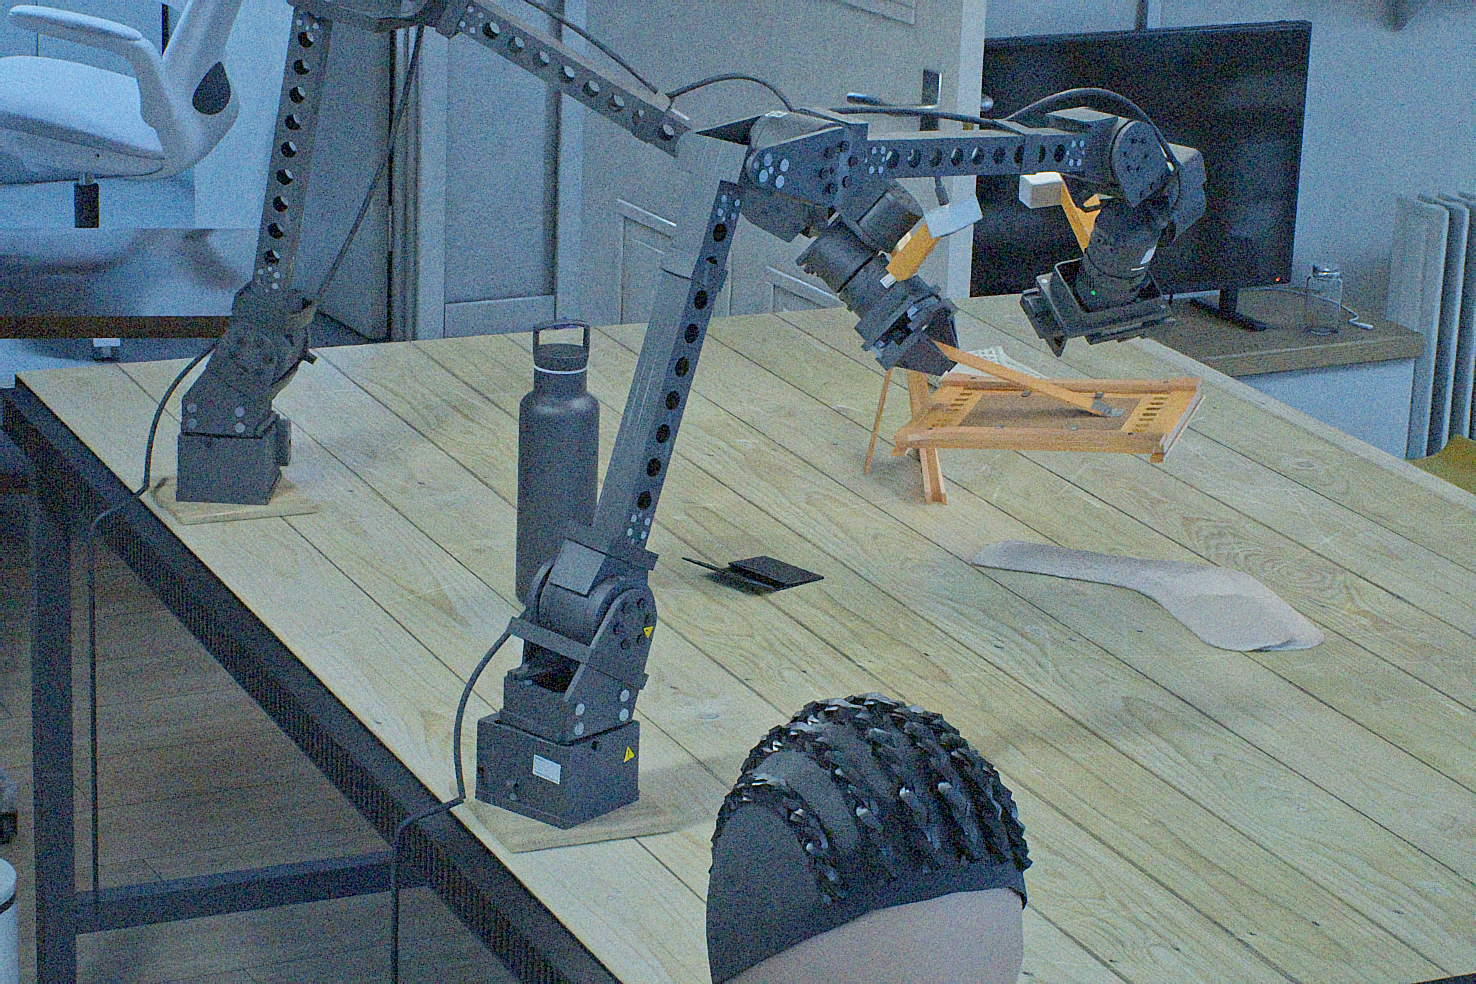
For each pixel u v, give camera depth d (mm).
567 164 7550
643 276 5684
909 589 3565
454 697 3242
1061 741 3194
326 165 7674
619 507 2959
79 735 5455
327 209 7695
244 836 5118
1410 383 6181
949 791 1833
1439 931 2840
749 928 1857
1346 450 4070
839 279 3556
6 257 6308
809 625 3456
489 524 3709
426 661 3326
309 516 3712
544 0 7444
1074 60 5904
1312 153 6450
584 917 2806
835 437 4045
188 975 4686
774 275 5335
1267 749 3194
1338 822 3042
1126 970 2751
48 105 7348
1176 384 3591
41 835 4295
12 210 8574
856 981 1826
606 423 4064
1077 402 3533
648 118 3554
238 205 8093
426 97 7368
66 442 3933
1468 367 6354
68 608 4226
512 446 3968
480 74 7425
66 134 7322
